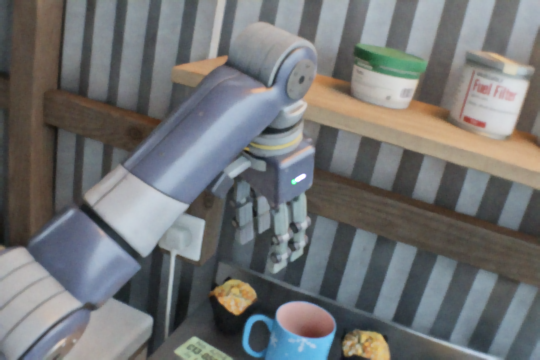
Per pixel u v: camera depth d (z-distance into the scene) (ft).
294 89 1.557
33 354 1.139
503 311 2.987
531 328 2.971
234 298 2.946
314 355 2.584
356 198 2.966
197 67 2.422
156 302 3.947
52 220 1.337
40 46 3.392
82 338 3.035
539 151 2.203
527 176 1.930
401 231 2.925
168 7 3.213
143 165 1.388
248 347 2.822
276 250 2.000
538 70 2.570
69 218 1.315
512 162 1.942
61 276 1.278
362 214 2.981
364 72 2.365
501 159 1.954
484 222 2.841
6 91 3.702
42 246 1.291
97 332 3.112
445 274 3.084
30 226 3.873
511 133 2.296
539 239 2.760
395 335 3.065
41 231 1.317
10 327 1.137
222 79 1.492
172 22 3.249
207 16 3.147
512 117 2.222
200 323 3.111
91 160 3.795
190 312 3.853
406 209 2.877
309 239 3.316
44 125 3.678
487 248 2.771
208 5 3.122
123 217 1.339
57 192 3.992
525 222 2.830
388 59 2.273
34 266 1.263
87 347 2.975
